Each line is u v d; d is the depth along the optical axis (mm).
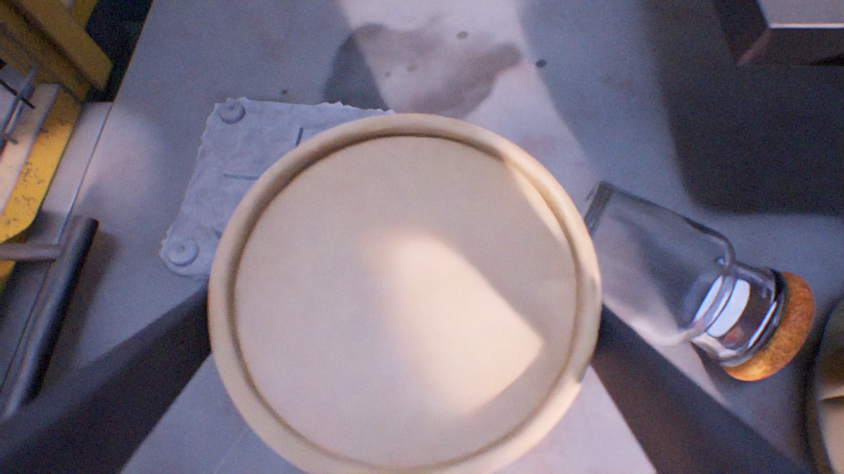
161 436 215
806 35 144
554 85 304
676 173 276
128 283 247
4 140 287
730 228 260
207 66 312
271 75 308
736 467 54
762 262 251
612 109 296
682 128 290
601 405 220
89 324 237
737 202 267
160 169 277
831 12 142
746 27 150
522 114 294
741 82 305
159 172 276
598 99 299
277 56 315
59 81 270
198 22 329
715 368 228
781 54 151
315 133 271
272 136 270
